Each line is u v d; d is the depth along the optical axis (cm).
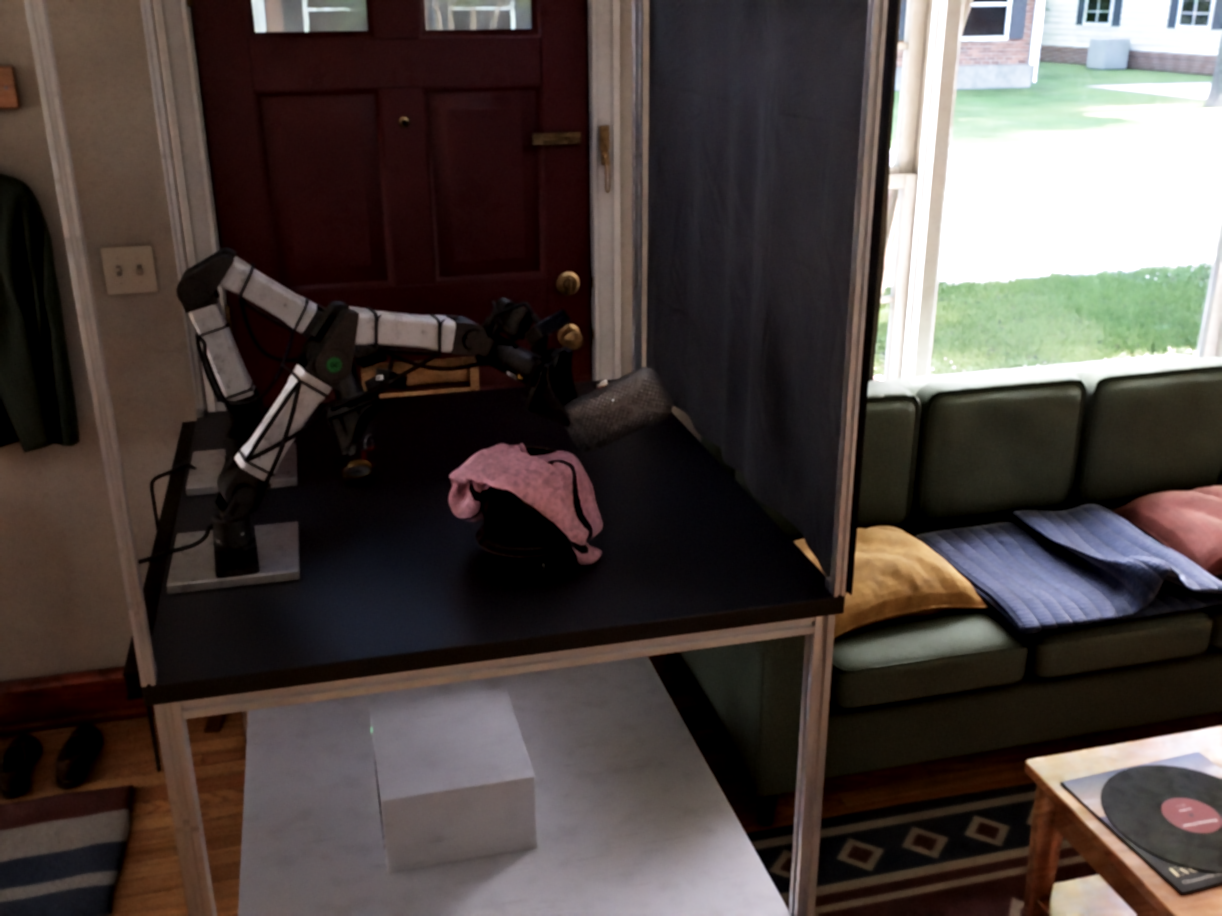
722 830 242.9
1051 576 295.5
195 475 240.2
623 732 275.3
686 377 276.5
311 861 234.8
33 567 305.9
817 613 194.2
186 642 181.6
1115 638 278.4
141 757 306.8
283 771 262.2
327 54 281.4
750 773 269.1
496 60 291.4
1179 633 282.6
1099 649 278.1
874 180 170.4
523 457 200.3
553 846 238.6
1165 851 205.4
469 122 295.3
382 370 235.4
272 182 289.4
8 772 289.0
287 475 239.9
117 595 314.0
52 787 295.3
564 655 187.3
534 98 297.9
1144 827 211.4
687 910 221.7
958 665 269.2
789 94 200.1
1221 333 383.6
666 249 276.1
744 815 283.8
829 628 197.0
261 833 242.8
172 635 183.6
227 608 191.6
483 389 319.8
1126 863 203.7
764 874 230.7
